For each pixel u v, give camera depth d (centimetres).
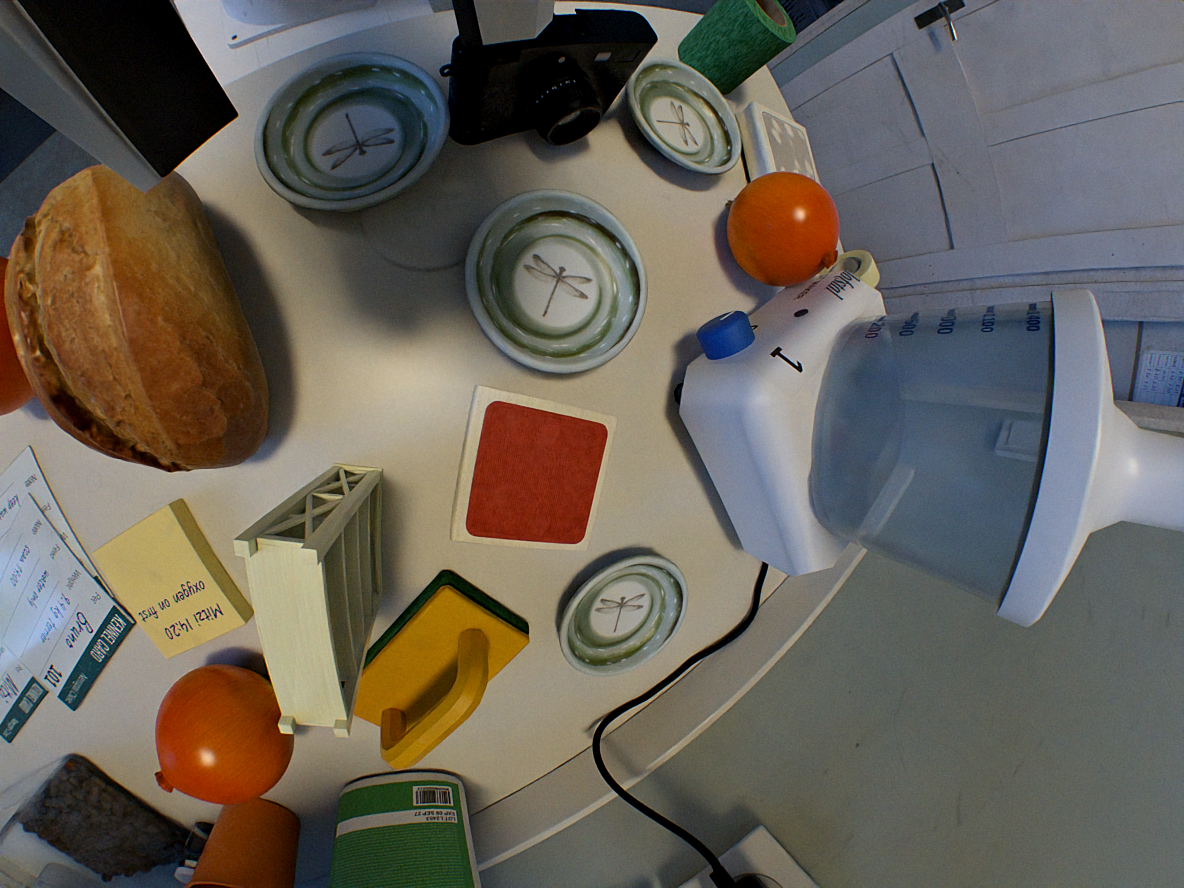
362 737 16.4
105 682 7.8
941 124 52.9
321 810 15.1
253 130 9.3
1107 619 9.2
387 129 11.8
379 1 13.2
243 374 9.1
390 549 16.2
